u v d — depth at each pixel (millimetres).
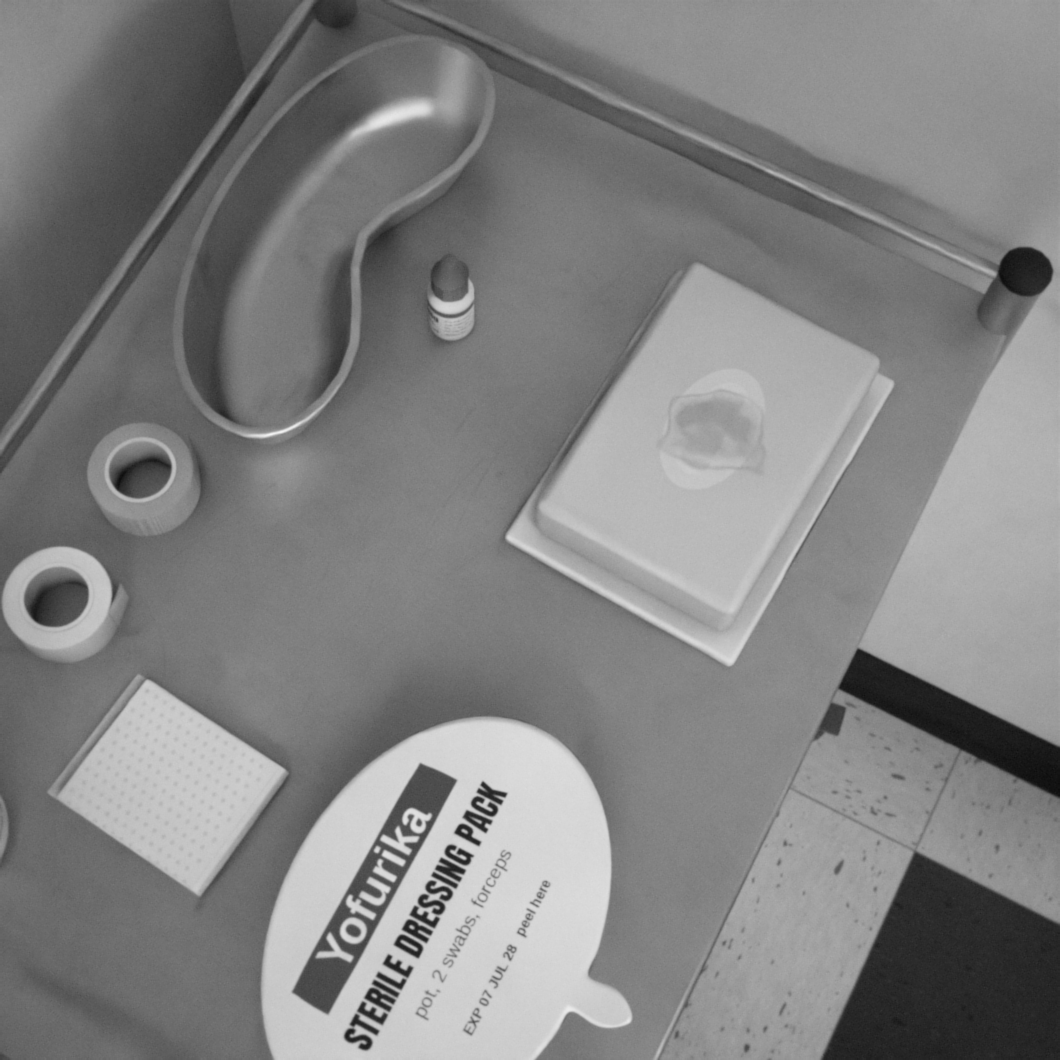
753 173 1084
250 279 935
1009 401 1170
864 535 899
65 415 910
